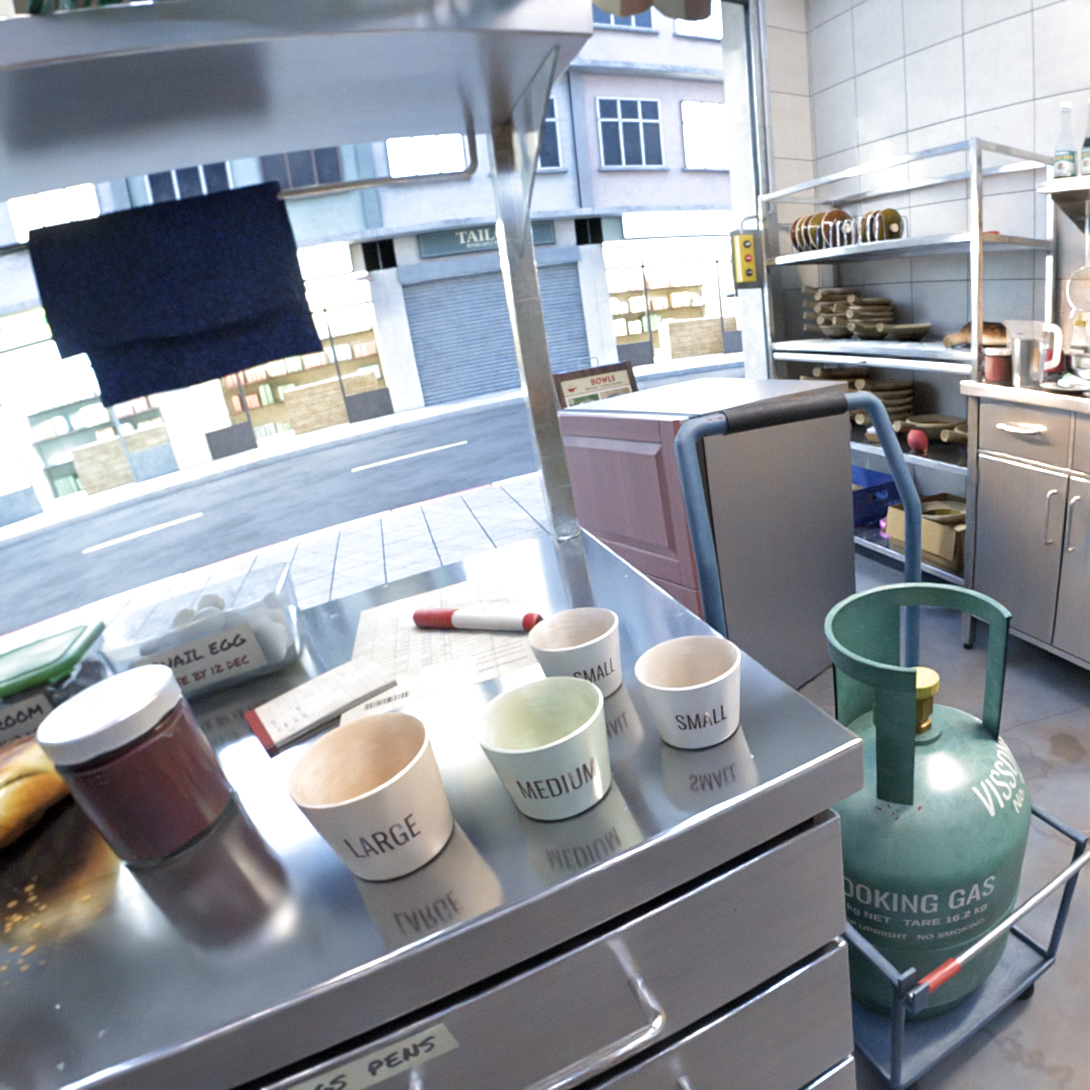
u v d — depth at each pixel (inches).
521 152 19.36
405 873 11.26
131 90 9.73
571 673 16.01
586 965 12.95
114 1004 7.82
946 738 31.55
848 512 76.58
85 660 16.72
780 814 14.19
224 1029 7.92
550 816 12.70
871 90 87.41
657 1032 12.67
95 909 9.58
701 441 56.46
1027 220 76.76
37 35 7.09
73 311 13.91
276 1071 9.38
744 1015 17.11
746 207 104.76
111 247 14.02
